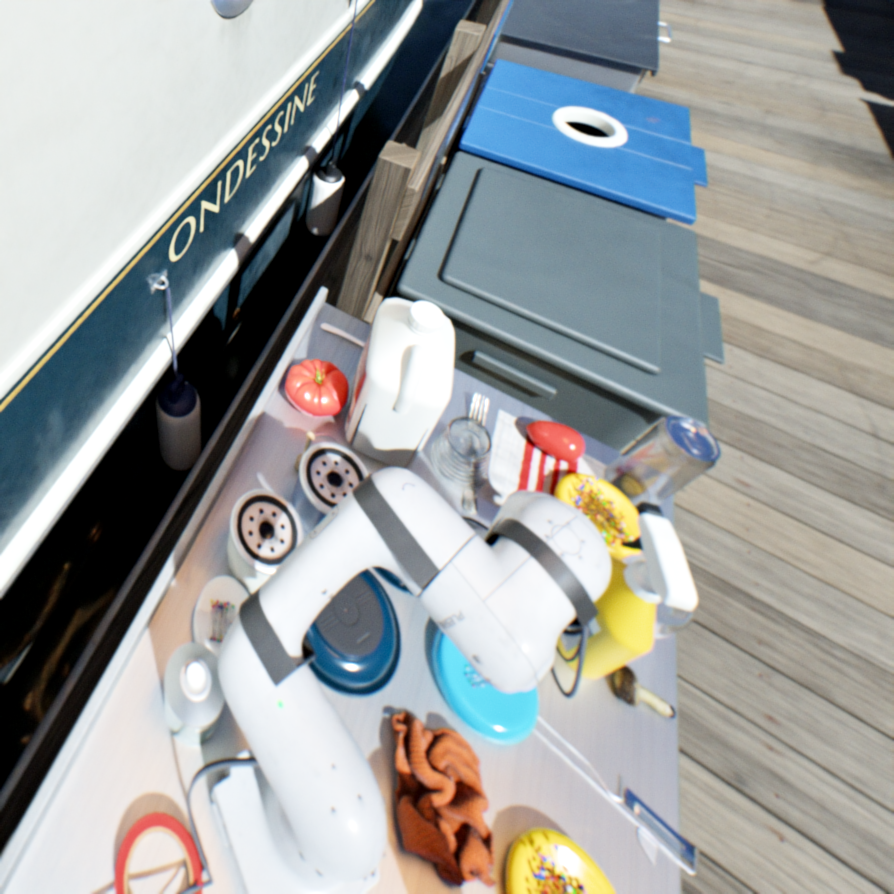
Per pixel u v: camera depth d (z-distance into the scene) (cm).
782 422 181.7
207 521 86.2
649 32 207.1
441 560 50.5
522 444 94.2
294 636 53.9
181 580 80.5
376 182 107.5
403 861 61.0
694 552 154.8
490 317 116.9
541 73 190.8
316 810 46.2
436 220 138.5
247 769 61.3
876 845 115.5
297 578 54.3
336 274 213.0
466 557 50.3
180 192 140.8
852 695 132.6
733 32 385.7
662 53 365.0
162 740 68.3
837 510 162.2
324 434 95.6
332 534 54.9
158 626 76.6
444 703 70.4
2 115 81.0
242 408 188.0
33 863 61.2
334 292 206.6
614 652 66.2
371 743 67.8
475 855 59.7
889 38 376.0
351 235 228.2
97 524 178.0
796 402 187.2
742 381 192.5
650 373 106.3
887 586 148.4
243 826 58.2
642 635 64.1
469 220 135.4
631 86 194.8
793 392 189.3
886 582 149.1
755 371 195.2
